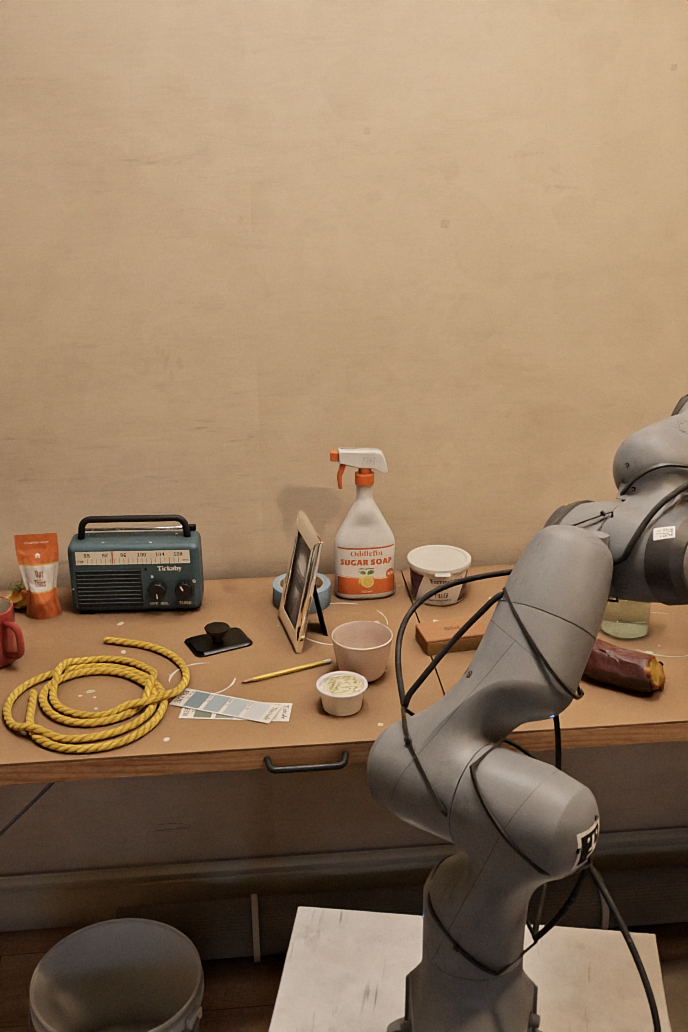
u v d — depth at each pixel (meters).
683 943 2.360
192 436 2.086
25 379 2.019
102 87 1.862
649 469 1.309
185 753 1.643
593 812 1.161
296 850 2.431
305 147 1.926
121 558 1.996
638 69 1.934
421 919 1.543
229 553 2.174
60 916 2.410
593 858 2.492
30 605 2.019
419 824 1.228
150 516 2.004
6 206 1.913
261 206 1.953
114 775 1.644
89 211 1.929
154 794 2.348
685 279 2.071
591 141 1.968
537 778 1.166
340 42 1.873
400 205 1.975
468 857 1.206
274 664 1.869
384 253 2.002
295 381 2.068
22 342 1.996
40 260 1.950
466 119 1.935
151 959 2.130
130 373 2.034
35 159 1.892
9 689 1.804
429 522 2.192
